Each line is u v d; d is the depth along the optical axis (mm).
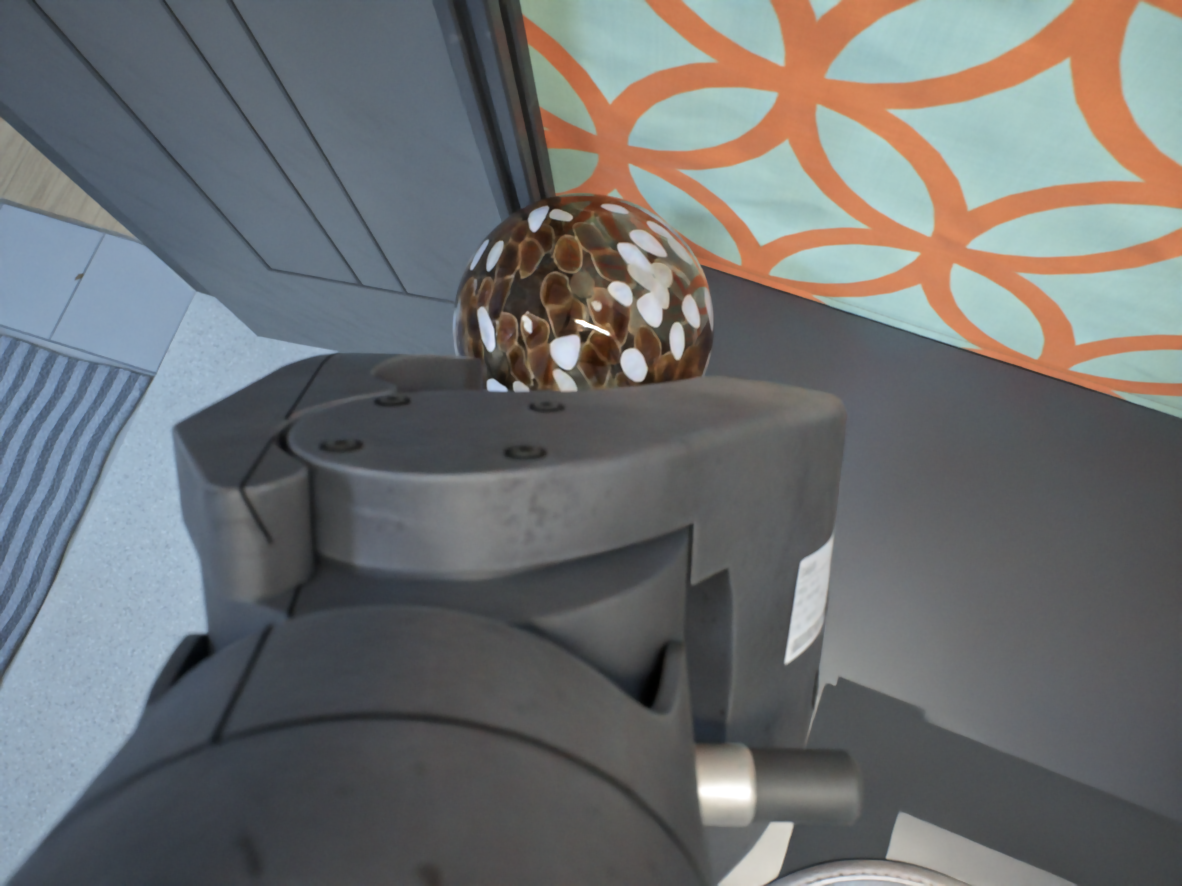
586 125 337
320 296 1022
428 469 103
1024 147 264
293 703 73
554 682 84
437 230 799
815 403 148
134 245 1283
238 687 77
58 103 729
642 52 287
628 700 91
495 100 308
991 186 285
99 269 1275
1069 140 255
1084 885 328
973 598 358
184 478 111
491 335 307
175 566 1151
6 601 1154
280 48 594
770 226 354
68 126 763
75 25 621
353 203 783
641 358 302
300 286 1005
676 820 82
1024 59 235
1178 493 365
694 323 314
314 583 103
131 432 1205
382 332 1095
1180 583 355
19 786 1087
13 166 1330
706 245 387
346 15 548
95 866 59
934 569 362
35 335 1253
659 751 89
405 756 67
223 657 87
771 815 126
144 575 1150
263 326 1174
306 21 562
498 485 102
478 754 69
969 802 338
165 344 1238
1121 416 375
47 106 738
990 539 364
